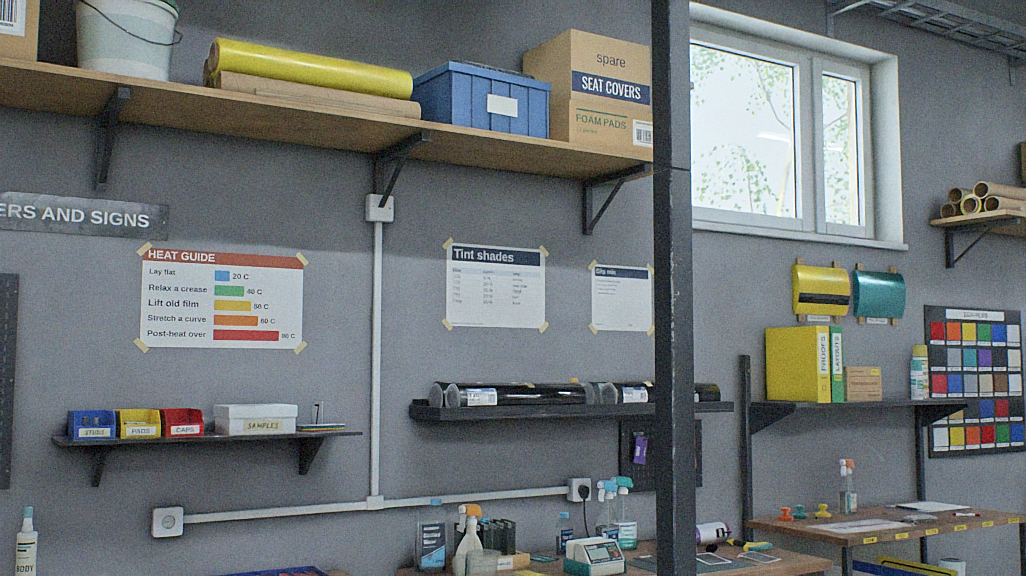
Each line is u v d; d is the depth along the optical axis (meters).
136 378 2.829
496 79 3.134
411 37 3.385
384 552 3.198
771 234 4.215
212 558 2.907
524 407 3.243
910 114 4.835
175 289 2.903
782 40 4.577
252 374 3.009
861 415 4.486
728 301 4.093
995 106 5.230
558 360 3.616
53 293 2.728
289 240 3.101
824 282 4.340
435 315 3.358
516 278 3.542
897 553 4.503
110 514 2.767
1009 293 5.177
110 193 2.827
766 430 4.158
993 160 5.185
